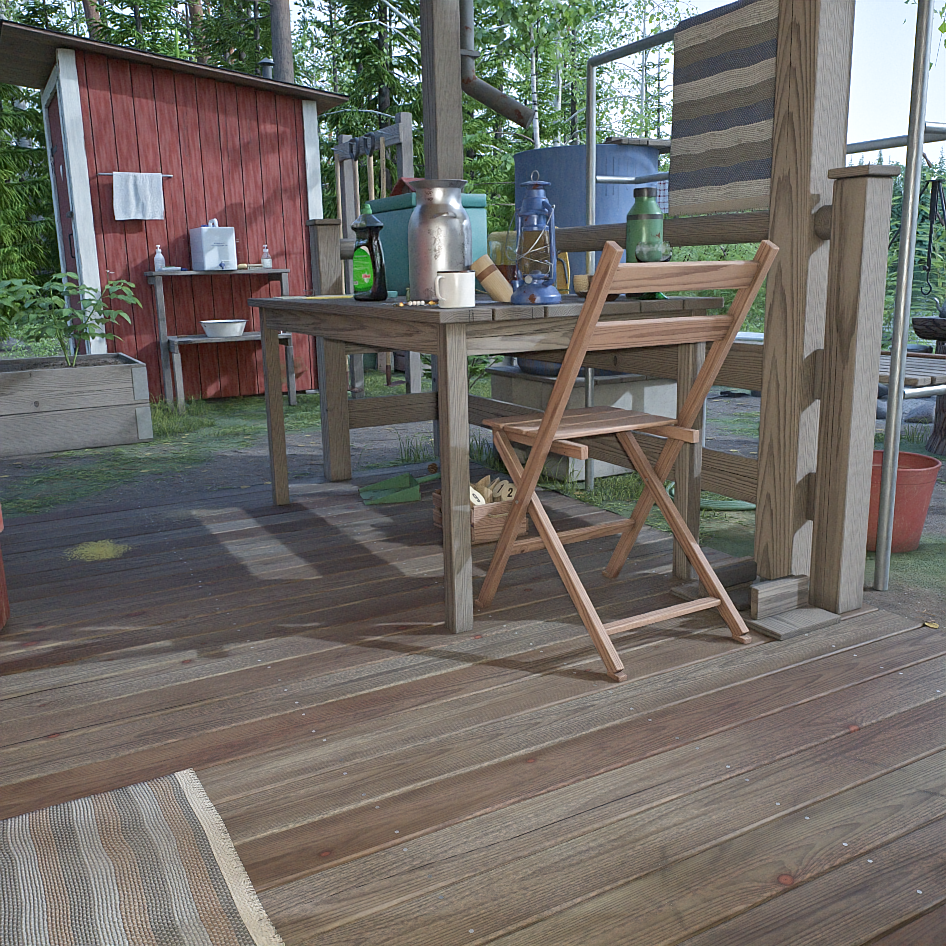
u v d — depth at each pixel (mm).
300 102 6021
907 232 2163
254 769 1575
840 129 2107
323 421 3707
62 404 4473
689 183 2750
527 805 1451
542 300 2114
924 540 2766
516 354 3410
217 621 2251
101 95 5448
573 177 3454
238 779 1545
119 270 5668
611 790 1487
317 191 6161
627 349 2826
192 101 5698
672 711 1745
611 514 3133
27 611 2349
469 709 1771
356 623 2217
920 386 2293
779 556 2312
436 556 2720
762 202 2511
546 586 2443
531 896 1241
